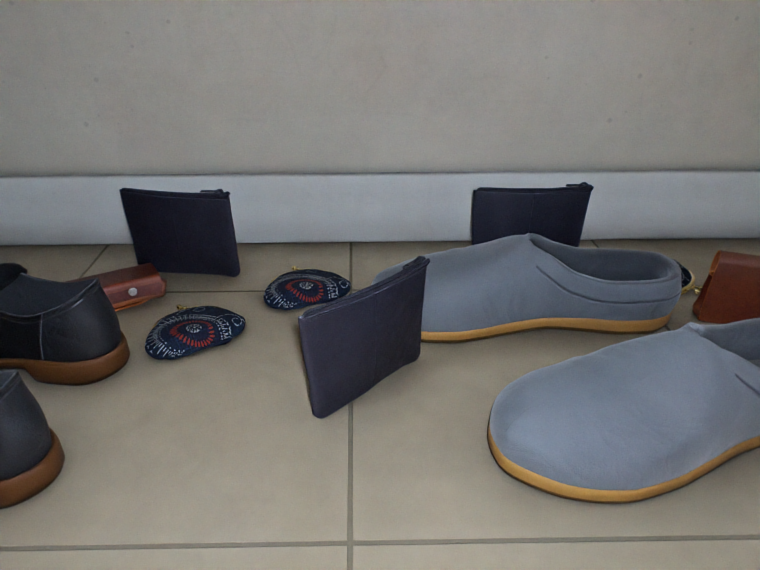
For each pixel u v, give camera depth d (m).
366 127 0.646
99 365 0.465
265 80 0.618
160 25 0.589
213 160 0.663
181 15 0.584
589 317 0.526
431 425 0.429
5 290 0.503
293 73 0.615
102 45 0.598
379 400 0.454
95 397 0.458
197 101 0.629
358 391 0.448
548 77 0.622
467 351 0.510
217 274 0.633
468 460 0.399
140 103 0.629
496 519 0.357
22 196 0.669
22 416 0.352
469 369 0.488
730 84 0.629
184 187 0.667
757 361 0.468
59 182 0.661
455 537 0.346
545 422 0.364
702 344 0.379
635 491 0.360
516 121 0.646
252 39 0.597
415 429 0.425
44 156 0.657
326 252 0.684
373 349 0.435
